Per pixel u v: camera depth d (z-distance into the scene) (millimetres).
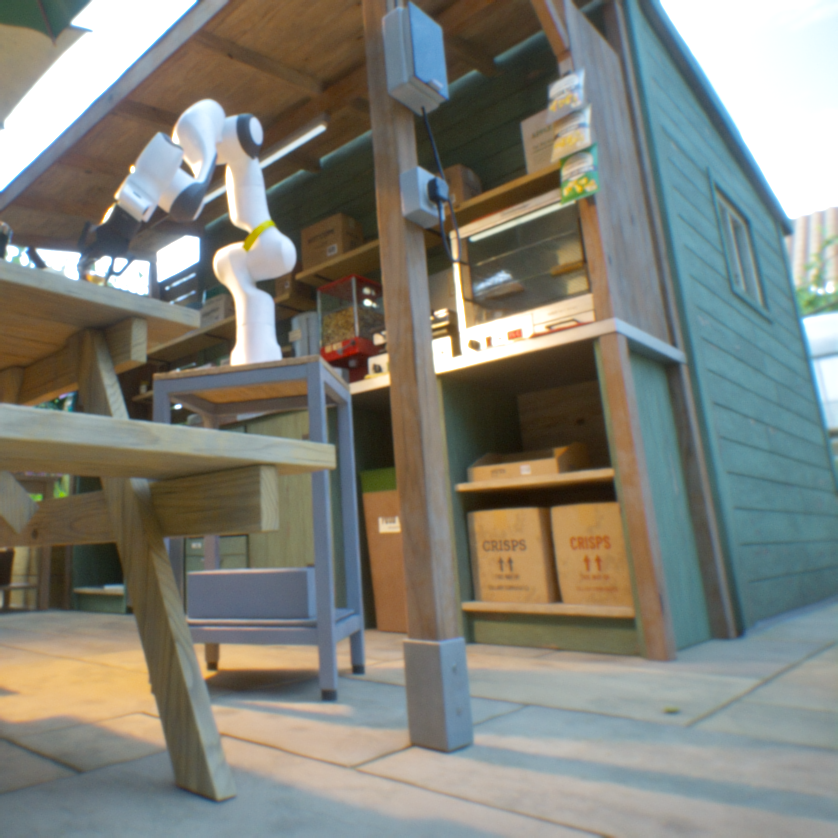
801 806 866
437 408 1314
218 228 5006
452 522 2496
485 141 3424
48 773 1083
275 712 1451
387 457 3267
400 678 1786
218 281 4904
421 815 869
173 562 3680
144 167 1555
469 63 3291
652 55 3132
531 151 2984
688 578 2295
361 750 1156
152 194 1566
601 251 2221
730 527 2455
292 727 1323
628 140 2728
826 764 1025
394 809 893
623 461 2075
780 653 2013
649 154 2815
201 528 1102
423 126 3733
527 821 841
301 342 3578
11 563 4595
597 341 2211
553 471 2347
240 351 1964
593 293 2219
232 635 1642
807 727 1228
